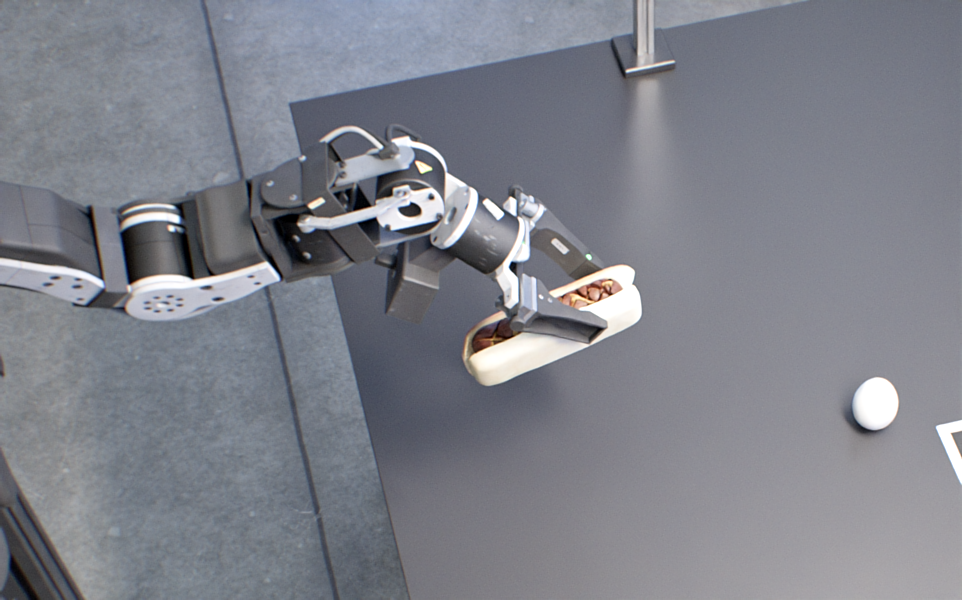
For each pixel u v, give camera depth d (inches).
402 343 65.10
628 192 69.95
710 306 66.47
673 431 62.92
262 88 115.00
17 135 111.97
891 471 62.06
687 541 60.13
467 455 62.11
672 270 67.52
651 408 63.52
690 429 62.99
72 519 94.65
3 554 40.79
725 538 60.24
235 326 102.91
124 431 98.22
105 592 91.97
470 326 65.65
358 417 99.12
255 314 103.49
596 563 59.53
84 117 113.06
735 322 66.02
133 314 52.73
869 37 75.76
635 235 68.57
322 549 93.83
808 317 66.24
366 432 98.51
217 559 93.32
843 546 60.14
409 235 53.44
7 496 44.26
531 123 72.18
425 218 52.39
